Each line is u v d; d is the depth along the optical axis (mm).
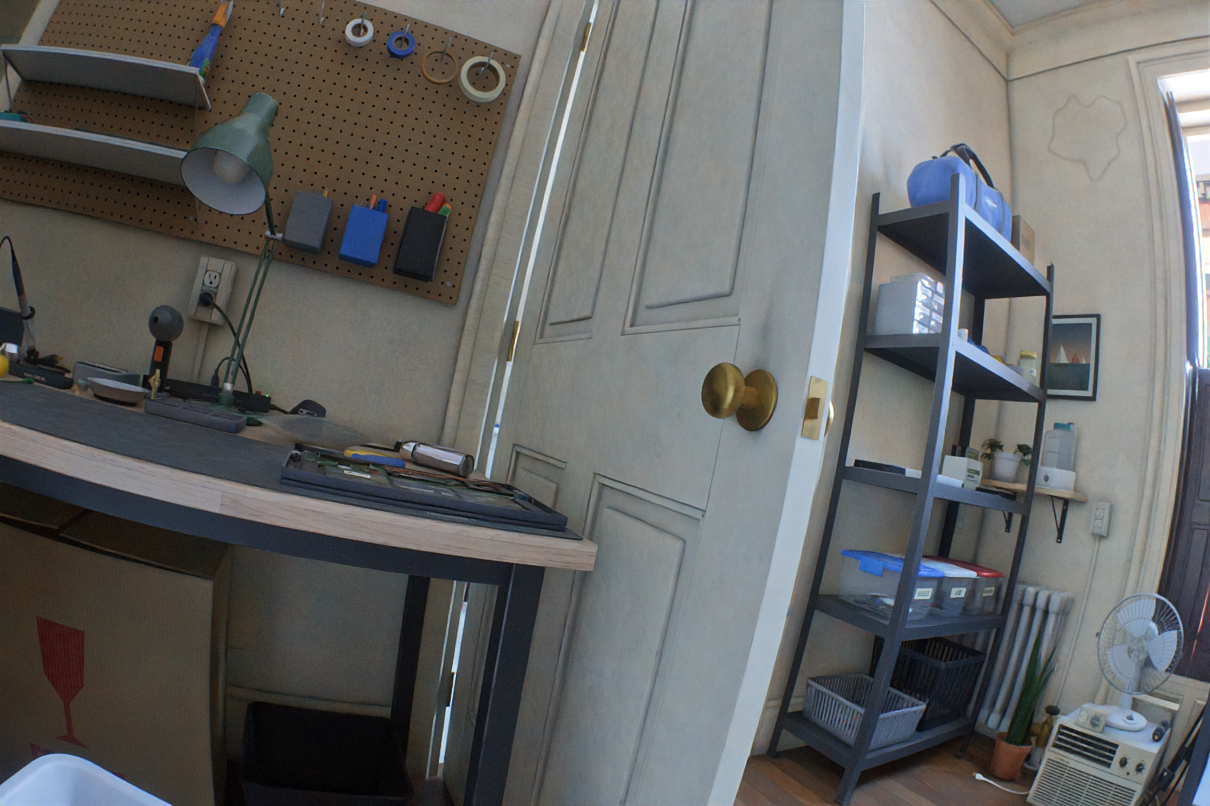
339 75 1124
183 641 748
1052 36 2062
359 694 1227
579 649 846
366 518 550
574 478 955
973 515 2268
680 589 682
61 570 647
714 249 743
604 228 1059
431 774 1305
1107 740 1224
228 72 1011
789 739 1815
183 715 740
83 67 767
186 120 982
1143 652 1258
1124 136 1802
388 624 1257
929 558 1943
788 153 633
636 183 966
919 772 1668
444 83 1194
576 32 1370
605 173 1109
